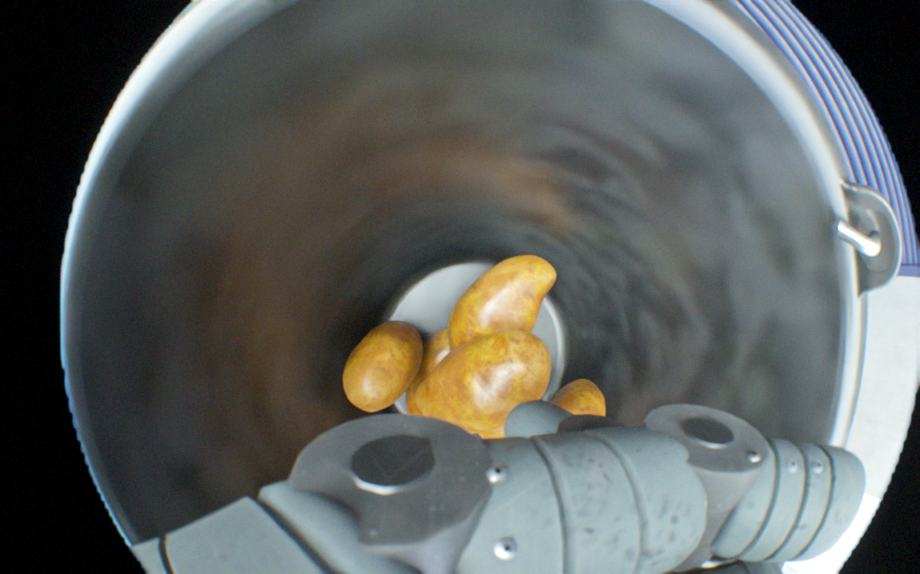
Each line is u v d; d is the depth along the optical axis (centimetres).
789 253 8.3
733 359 13.0
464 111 8.6
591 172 12.4
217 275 6.5
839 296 6.5
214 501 6.0
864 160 35.0
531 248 23.2
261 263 8.4
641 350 20.1
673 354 17.3
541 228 19.5
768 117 5.3
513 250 24.7
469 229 20.5
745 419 11.9
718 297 13.0
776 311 10.0
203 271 5.9
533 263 20.0
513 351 15.3
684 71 5.8
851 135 35.8
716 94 5.9
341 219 11.1
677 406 5.2
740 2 38.8
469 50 6.0
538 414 11.9
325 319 15.4
